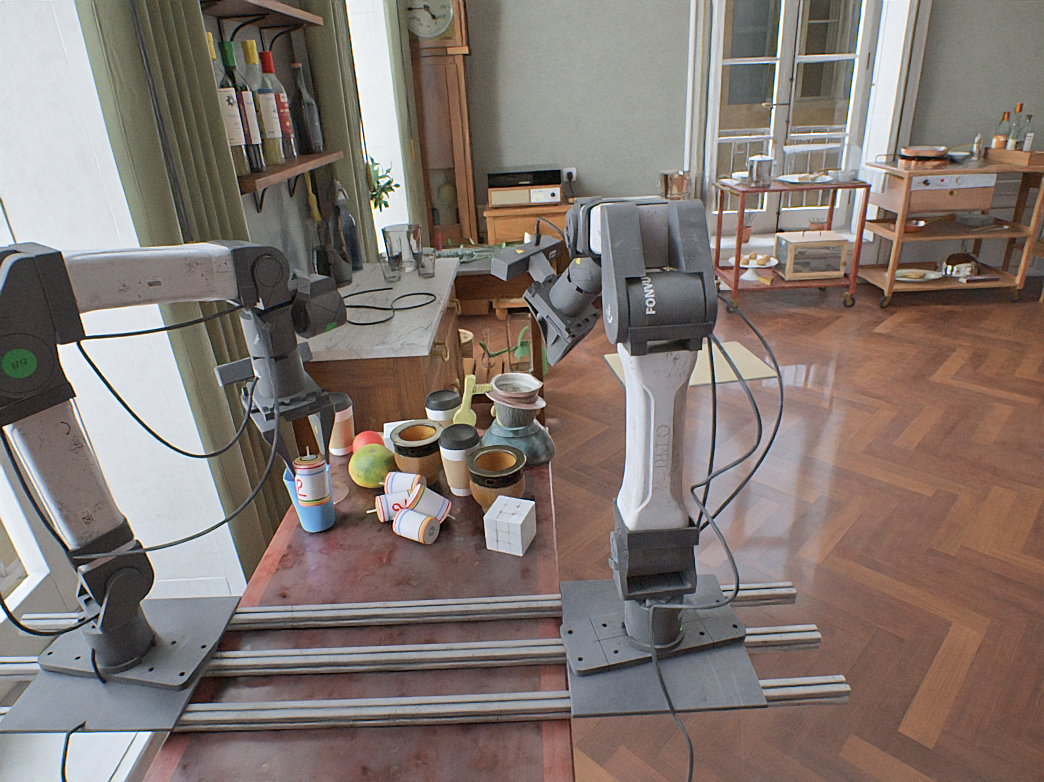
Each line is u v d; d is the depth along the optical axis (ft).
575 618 2.493
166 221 3.698
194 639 2.449
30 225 3.700
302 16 5.977
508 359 10.027
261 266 2.315
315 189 7.895
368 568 2.960
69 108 3.442
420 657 2.388
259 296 2.347
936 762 4.470
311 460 2.672
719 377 10.515
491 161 13.782
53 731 2.141
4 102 3.415
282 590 2.854
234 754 2.129
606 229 1.877
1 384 1.796
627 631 2.363
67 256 1.899
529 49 12.853
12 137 3.493
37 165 3.561
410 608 2.619
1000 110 13.242
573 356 11.728
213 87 4.181
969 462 7.883
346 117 7.538
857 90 13.964
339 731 2.193
